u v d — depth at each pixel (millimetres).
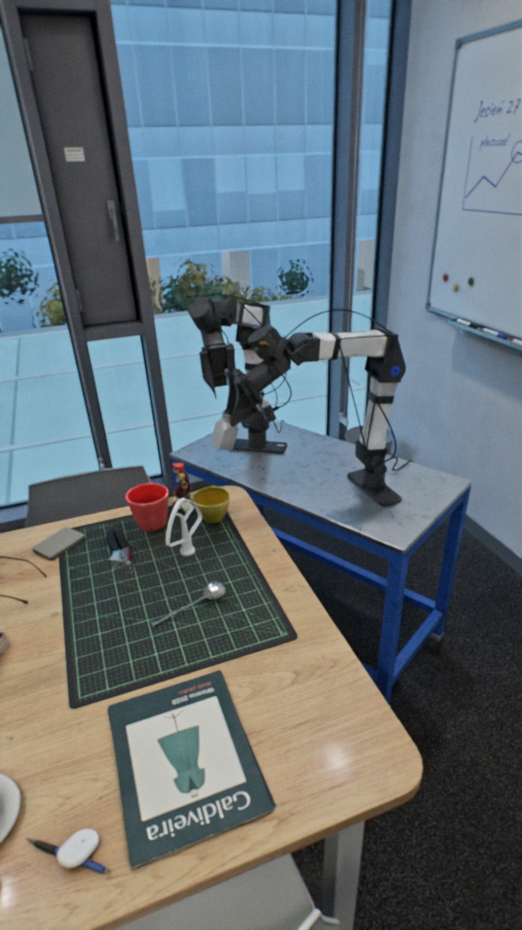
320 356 1331
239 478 1702
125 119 2107
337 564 2144
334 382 3094
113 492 1651
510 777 1596
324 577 2386
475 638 2059
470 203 2176
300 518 1570
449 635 2075
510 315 2102
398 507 1533
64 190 2205
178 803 816
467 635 2073
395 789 834
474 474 2521
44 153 2064
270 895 959
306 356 1312
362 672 1026
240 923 933
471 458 2517
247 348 1717
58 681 1030
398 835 1469
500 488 2376
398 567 1401
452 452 2642
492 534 2485
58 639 1122
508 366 2183
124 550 1321
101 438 2679
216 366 1414
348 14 2249
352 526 1461
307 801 823
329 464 1762
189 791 831
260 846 771
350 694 985
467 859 1414
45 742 921
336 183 2619
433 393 2686
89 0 1909
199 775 853
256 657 1065
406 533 1426
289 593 1220
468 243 2232
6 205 2074
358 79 2291
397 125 2516
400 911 1321
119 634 1126
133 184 2220
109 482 1638
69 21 1969
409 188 2530
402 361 1392
